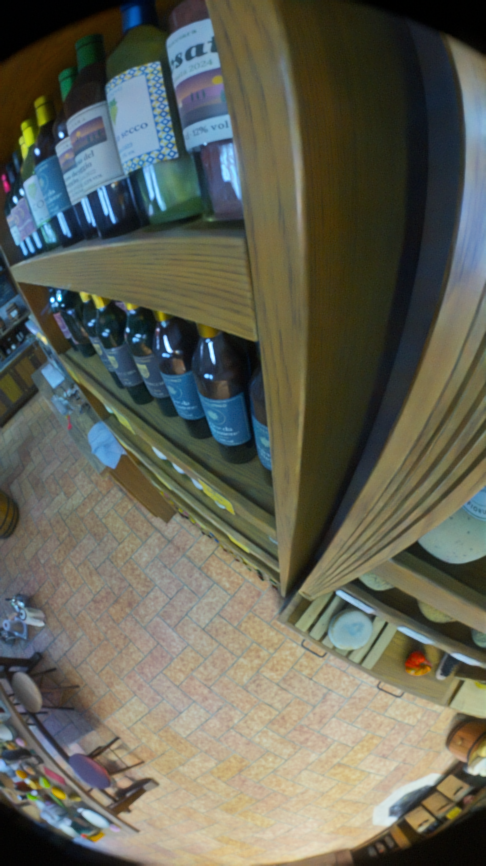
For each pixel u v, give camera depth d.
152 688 1.246
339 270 0.109
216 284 0.123
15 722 0.455
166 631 1.517
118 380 0.609
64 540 1.973
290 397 0.150
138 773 0.718
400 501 0.141
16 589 1.664
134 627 1.534
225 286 0.120
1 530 1.869
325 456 0.264
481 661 0.269
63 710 1.011
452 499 0.106
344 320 0.142
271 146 0.056
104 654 1.389
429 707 0.884
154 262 0.138
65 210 0.250
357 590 0.433
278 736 0.985
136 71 0.053
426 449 0.102
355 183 0.083
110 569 1.811
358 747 0.822
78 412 1.573
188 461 0.478
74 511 2.144
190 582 1.730
